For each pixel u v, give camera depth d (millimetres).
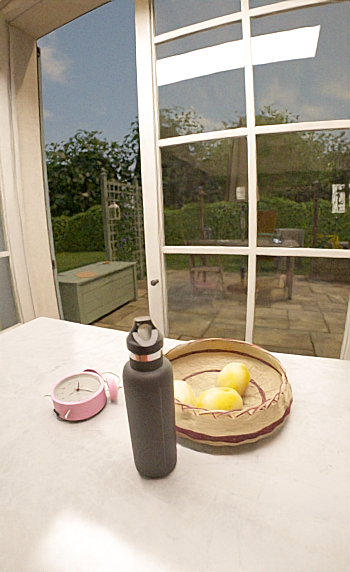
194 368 657
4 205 1115
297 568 226
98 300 2867
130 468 377
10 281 1276
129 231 4412
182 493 332
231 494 325
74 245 10981
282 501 306
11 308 1327
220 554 250
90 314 2745
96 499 323
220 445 395
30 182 1335
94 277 2745
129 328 2723
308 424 441
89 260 7799
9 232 1141
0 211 1191
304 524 271
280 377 561
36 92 1287
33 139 1317
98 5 1036
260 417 403
